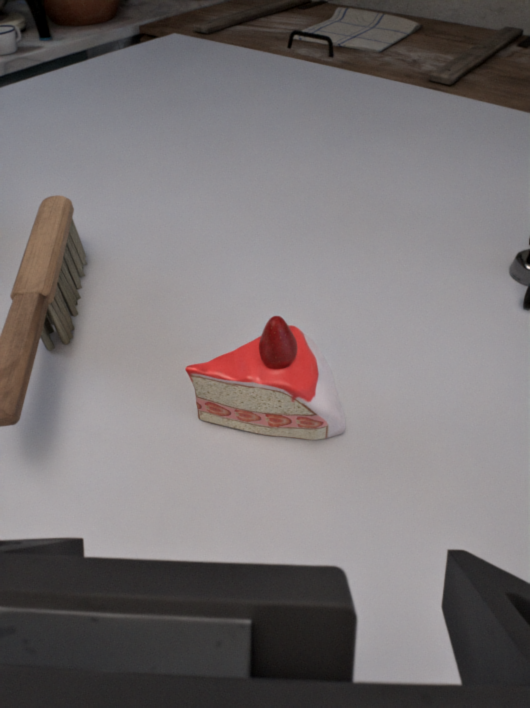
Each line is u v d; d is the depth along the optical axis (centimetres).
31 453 31.3
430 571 25.9
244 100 75.4
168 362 36.8
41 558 5.7
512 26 118.7
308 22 122.7
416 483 29.6
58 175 58.5
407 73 93.1
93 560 5.7
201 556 26.7
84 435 32.3
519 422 32.6
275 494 29.2
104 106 74.5
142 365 36.6
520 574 25.7
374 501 28.8
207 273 44.4
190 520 28.1
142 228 49.9
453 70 89.0
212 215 51.5
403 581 25.6
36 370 36.4
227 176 57.6
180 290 42.8
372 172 58.0
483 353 37.1
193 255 46.4
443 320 39.7
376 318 40.0
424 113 71.2
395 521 27.9
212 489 29.5
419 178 56.9
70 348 37.9
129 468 30.5
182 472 30.3
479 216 50.9
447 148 62.7
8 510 28.6
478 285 42.9
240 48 96.3
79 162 60.9
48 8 120.5
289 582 5.3
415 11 130.6
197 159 60.9
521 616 8.1
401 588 25.3
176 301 41.7
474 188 55.2
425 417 33.0
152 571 5.5
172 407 33.8
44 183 57.1
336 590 5.2
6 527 27.9
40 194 55.2
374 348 37.6
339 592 5.1
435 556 26.5
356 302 41.4
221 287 43.0
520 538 27.1
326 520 28.0
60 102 76.2
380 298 41.7
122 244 47.9
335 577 5.4
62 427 32.7
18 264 45.8
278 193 54.6
